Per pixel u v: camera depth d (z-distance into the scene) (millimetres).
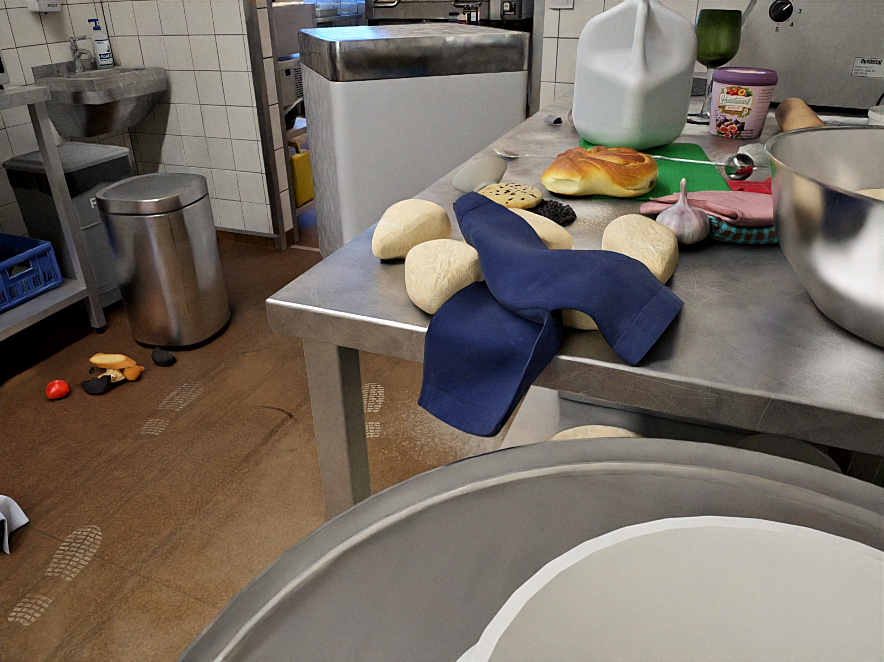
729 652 265
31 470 1717
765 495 406
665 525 270
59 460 1754
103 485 1665
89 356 2255
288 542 1491
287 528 1530
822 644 255
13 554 1455
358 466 682
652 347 495
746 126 1129
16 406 1986
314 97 2406
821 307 525
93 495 1631
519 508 402
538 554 369
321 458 674
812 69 1362
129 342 2341
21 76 2575
